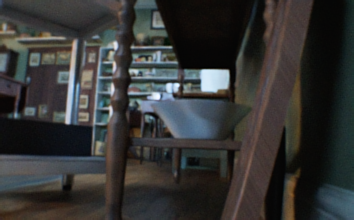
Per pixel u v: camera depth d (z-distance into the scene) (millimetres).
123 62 562
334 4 402
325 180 423
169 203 1018
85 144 910
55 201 931
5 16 1006
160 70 5368
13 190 1076
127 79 560
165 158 5050
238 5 1105
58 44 5674
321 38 453
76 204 908
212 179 1928
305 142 524
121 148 539
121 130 543
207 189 1425
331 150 406
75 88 1195
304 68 540
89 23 1144
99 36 5590
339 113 383
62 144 854
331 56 413
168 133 4242
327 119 425
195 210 916
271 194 499
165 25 1095
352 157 342
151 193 1226
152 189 1347
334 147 396
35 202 891
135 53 5466
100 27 1089
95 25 1115
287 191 592
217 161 3156
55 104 5489
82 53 1227
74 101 1189
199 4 1114
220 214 869
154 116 3786
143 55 5433
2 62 5517
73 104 1185
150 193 1224
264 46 972
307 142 513
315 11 480
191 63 1689
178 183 1606
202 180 1843
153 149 4062
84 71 5489
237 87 1976
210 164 3160
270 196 500
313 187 451
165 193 1244
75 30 1209
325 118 432
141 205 958
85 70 5484
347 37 362
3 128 737
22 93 2647
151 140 561
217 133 767
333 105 404
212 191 1361
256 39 1152
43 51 5672
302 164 536
